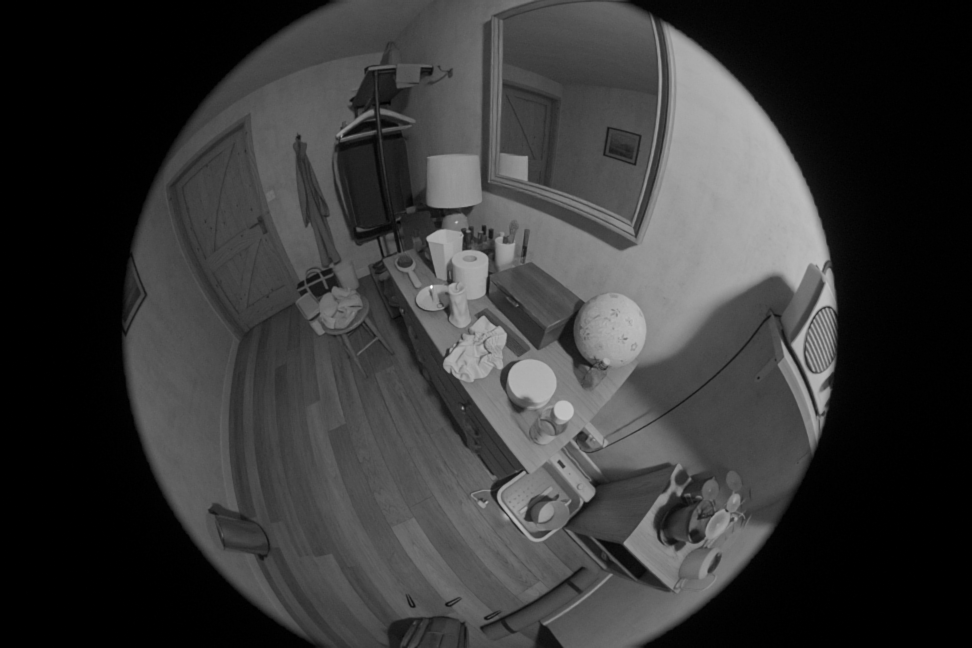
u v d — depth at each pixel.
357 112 0.964
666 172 0.254
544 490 0.863
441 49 0.410
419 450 1.040
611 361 0.398
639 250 0.404
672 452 0.458
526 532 0.655
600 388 0.448
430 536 0.721
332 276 1.731
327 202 1.442
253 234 1.148
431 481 0.928
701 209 0.229
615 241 0.451
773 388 0.139
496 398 0.440
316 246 1.627
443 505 0.843
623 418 0.638
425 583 0.521
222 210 0.764
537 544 0.687
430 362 0.887
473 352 0.493
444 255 0.633
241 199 0.873
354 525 0.697
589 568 0.534
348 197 1.038
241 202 0.889
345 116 0.991
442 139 0.816
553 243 0.631
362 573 0.495
